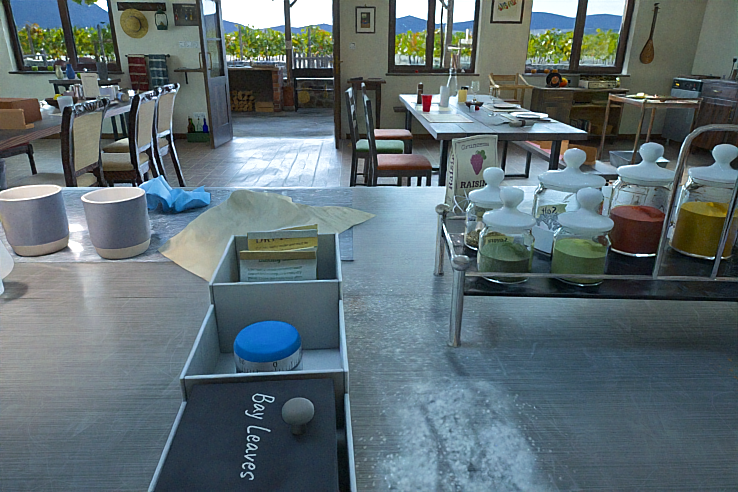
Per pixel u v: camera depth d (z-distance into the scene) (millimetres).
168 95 4078
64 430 442
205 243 846
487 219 557
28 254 793
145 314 631
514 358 548
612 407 474
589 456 418
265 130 7744
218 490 305
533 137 2988
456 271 534
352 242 861
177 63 6639
